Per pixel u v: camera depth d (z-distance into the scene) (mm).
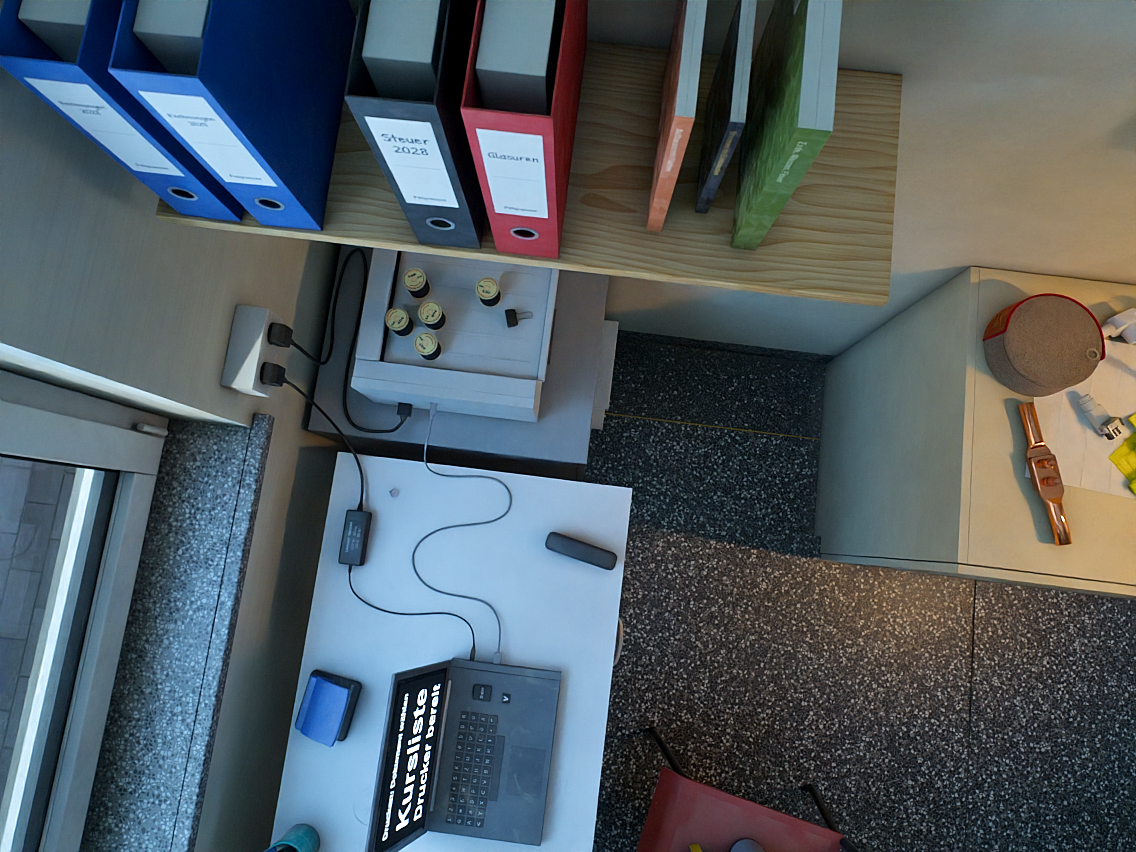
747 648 2259
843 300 938
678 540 2309
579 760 1514
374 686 1539
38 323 842
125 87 655
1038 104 997
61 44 685
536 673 1517
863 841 2174
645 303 2025
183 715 1330
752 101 906
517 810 1478
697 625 2270
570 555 1526
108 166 926
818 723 2225
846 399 2157
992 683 2239
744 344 2296
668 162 768
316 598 1566
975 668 2246
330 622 1559
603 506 1592
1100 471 1457
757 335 2187
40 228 827
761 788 2198
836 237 937
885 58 946
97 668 1245
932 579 2287
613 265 933
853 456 2047
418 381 1468
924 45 914
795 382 2383
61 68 638
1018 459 1462
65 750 1219
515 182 741
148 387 1067
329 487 1902
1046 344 1422
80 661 1240
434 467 1607
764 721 2226
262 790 1696
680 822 1755
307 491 1749
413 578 1571
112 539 1270
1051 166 1137
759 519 2318
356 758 1517
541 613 1559
